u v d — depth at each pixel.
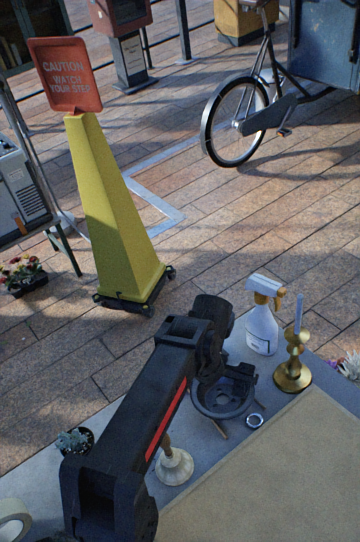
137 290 2.272
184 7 4.415
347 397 0.924
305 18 3.052
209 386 0.982
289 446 0.854
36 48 1.569
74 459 0.418
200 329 0.545
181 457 0.841
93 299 2.418
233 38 4.814
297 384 0.946
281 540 0.750
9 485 0.913
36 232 2.345
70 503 0.428
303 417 0.890
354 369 1.264
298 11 3.067
